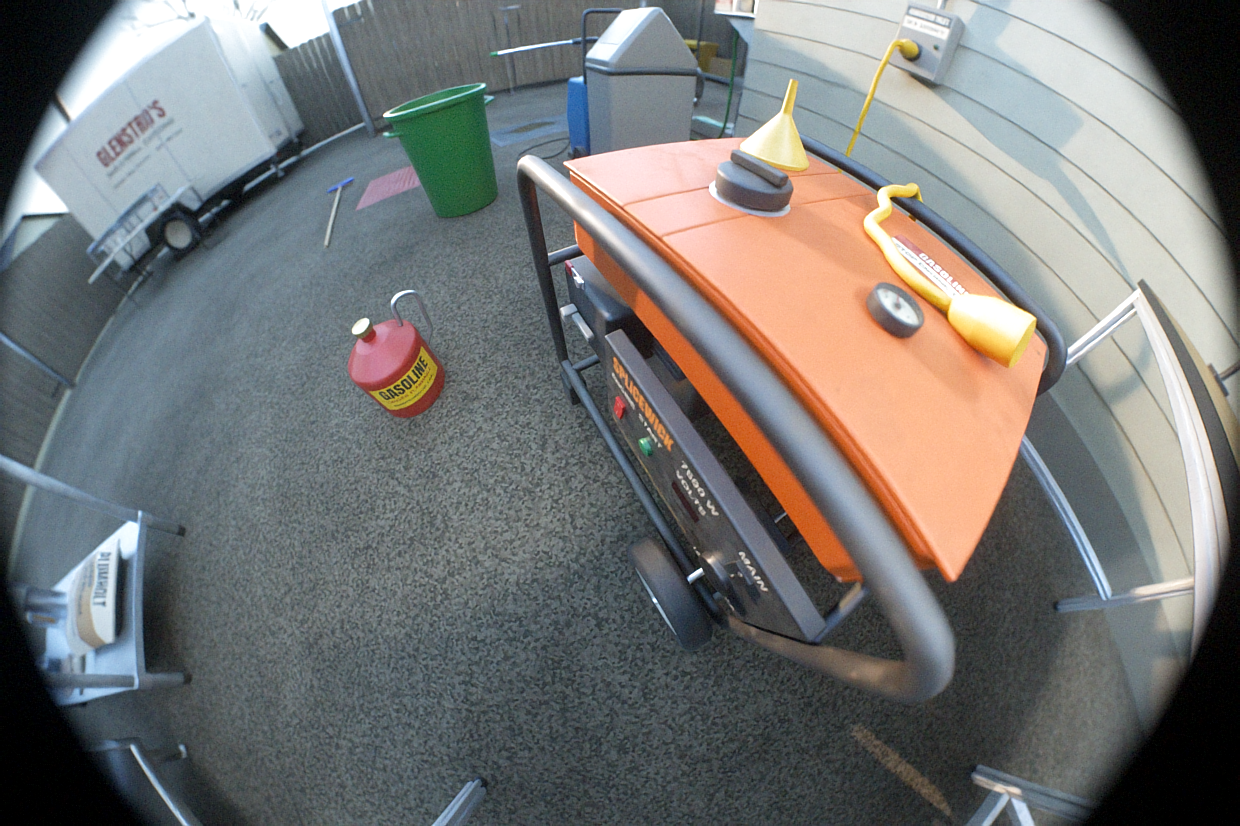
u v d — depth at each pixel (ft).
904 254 0.920
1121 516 1.074
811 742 1.393
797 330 0.705
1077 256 1.212
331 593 1.942
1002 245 1.910
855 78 2.328
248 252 5.383
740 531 0.932
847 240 0.933
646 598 2.046
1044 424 1.979
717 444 2.625
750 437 0.941
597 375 2.988
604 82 2.978
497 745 1.481
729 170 0.978
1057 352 0.711
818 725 1.455
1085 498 1.523
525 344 3.195
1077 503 1.622
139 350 3.950
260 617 1.716
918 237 1.013
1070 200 1.073
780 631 0.905
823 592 1.971
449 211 4.546
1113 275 0.931
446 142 3.521
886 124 2.388
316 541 2.153
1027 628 1.399
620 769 1.413
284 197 7.381
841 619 0.842
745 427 0.945
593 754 1.475
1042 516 1.927
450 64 9.097
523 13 8.488
